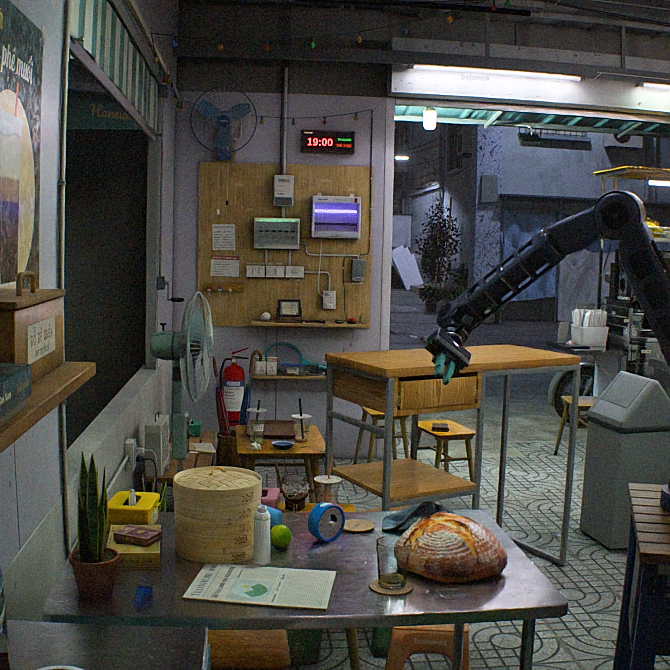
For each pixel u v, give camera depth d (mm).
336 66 5559
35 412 942
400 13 5657
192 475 1927
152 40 3738
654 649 1673
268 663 2001
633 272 1925
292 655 2825
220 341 5681
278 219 5554
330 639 3061
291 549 1950
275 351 5688
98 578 1599
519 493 5026
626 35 5804
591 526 4183
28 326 1068
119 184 5565
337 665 2855
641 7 3828
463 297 2164
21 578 1852
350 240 5670
